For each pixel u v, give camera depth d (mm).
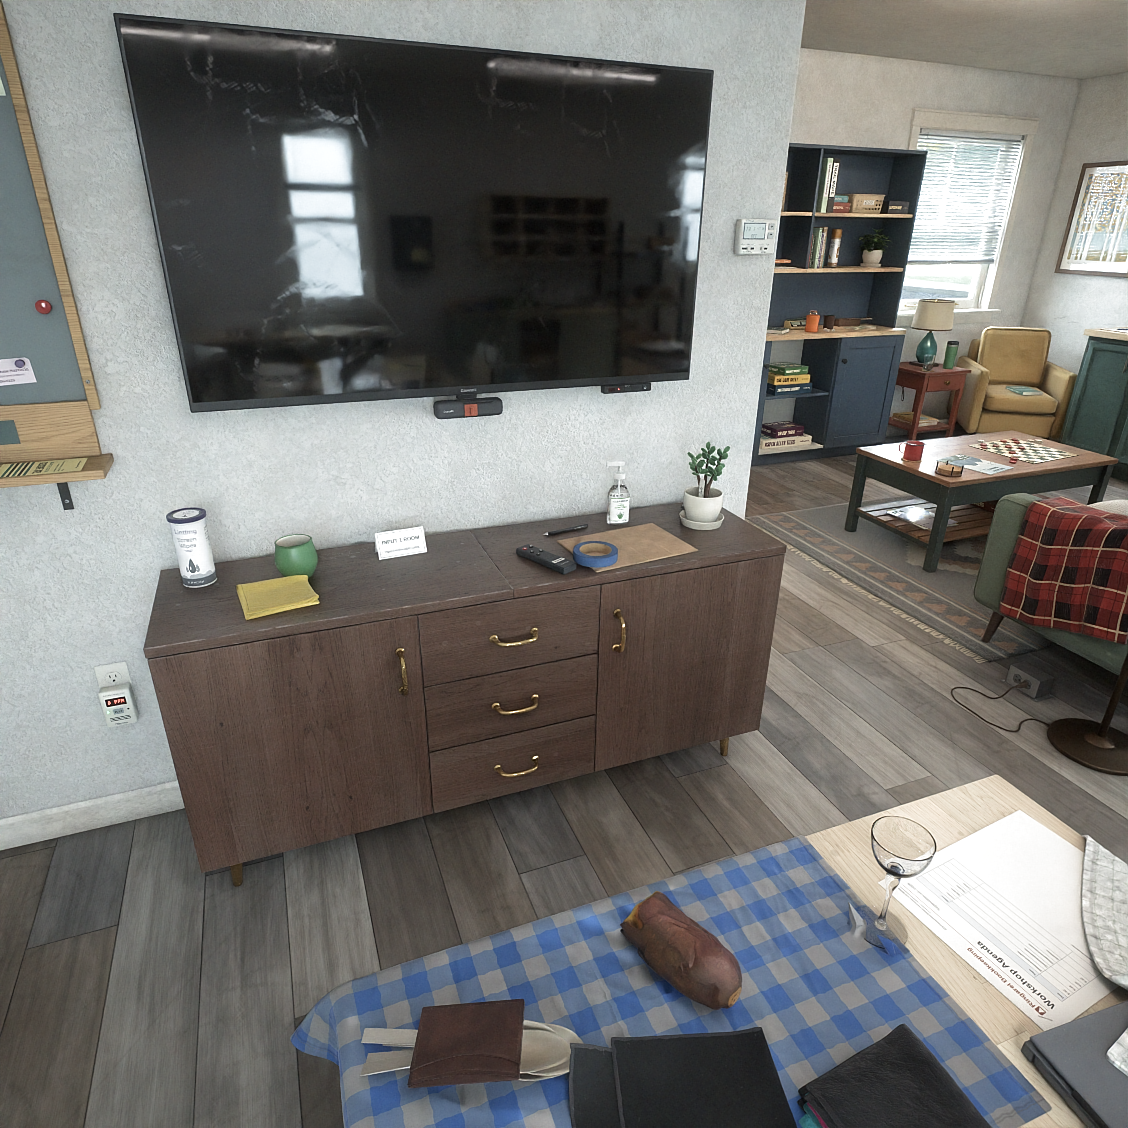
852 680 2679
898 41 4232
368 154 1546
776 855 957
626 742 2016
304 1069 1428
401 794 1807
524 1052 702
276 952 1655
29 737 1839
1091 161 5238
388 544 1843
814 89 4537
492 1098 689
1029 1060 724
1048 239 5594
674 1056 723
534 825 2014
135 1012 1527
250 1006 1541
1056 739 2357
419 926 1721
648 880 1850
